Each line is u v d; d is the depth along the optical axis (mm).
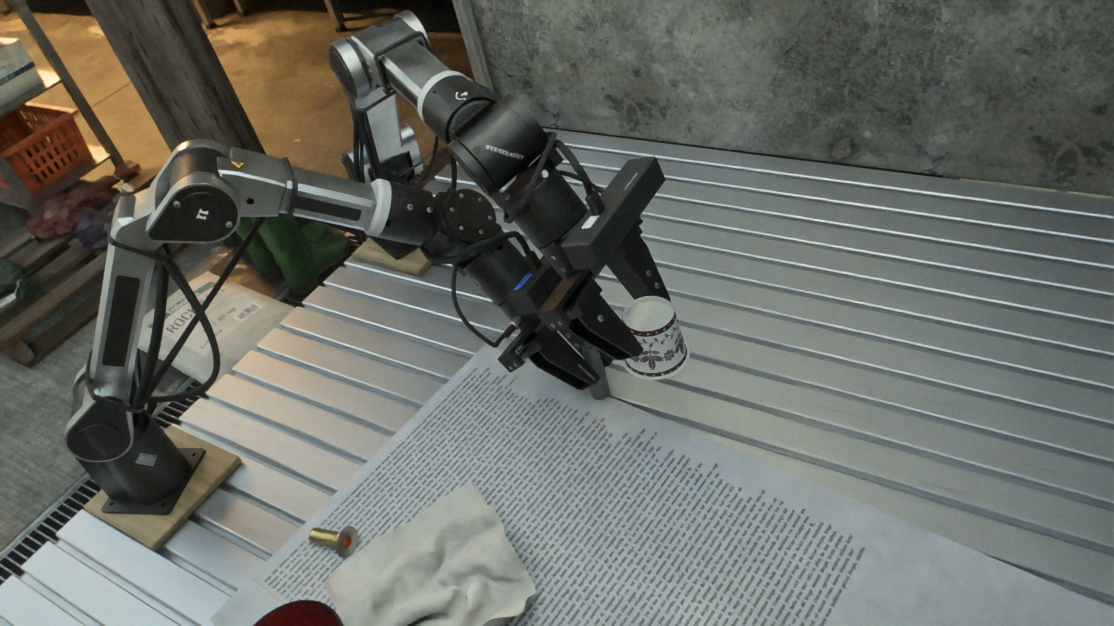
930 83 1045
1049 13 928
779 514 793
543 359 909
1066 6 915
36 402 2597
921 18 1000
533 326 889
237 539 919
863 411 861
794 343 950
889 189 1124
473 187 1334
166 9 2517
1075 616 672
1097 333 875
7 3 6195
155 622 846
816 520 781
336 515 900
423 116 773
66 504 2264
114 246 769
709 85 1211
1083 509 737
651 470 860
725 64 1176
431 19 4282
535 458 902
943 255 1006
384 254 1227
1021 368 864
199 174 756
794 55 1114
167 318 2575
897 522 763
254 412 1048
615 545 804
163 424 2442
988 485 772
